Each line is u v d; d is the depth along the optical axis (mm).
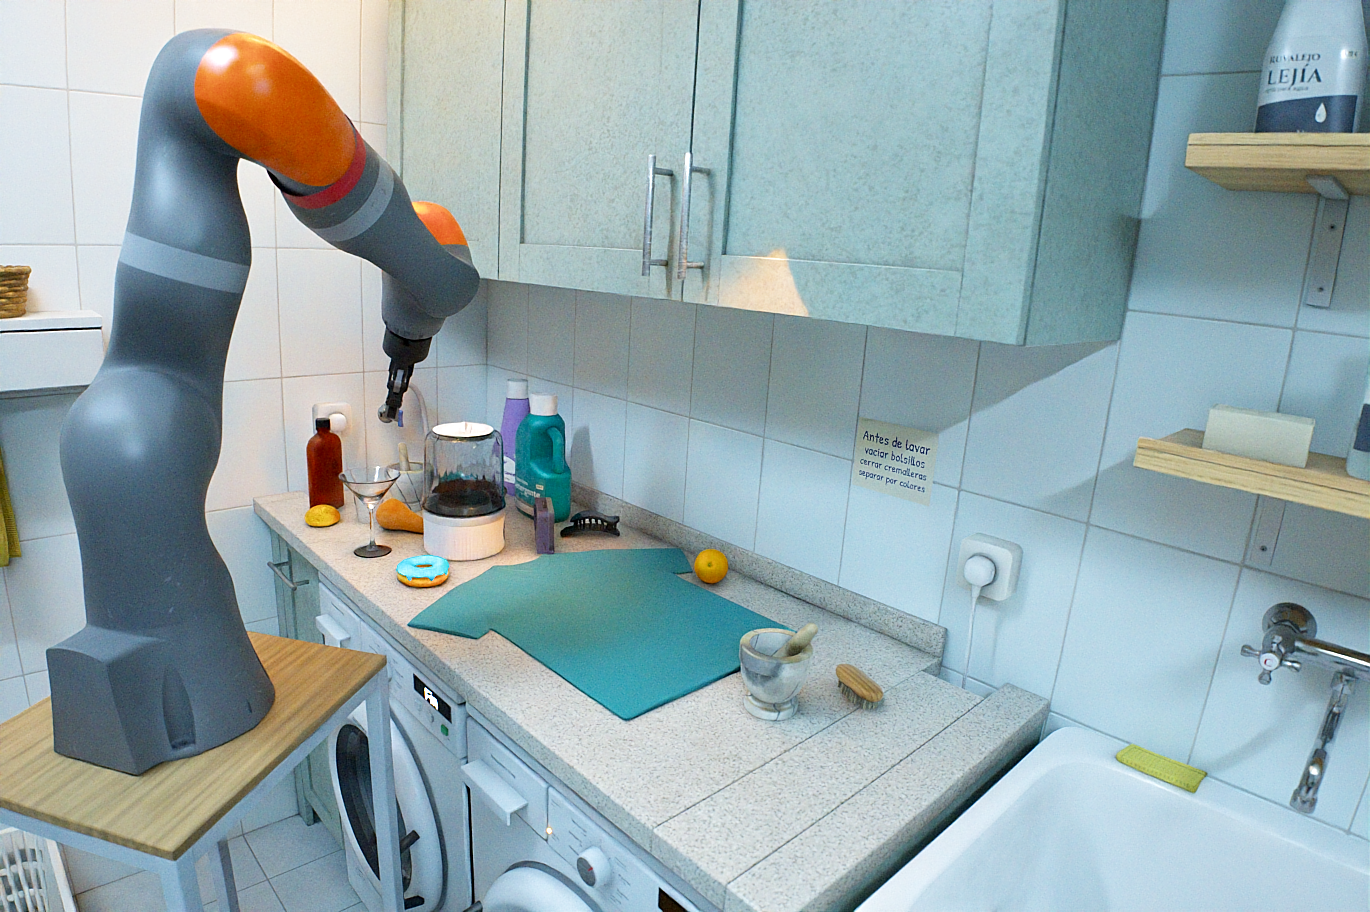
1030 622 1177
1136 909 1016
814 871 806
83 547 837
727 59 1040
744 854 826
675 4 1094
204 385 930
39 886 1649
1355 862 840
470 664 1177
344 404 1915
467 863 1312
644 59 1163
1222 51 902
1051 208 804
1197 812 961
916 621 1303
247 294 1741
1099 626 1102
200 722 908
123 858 770
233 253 858
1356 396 852
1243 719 975
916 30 853
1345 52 717
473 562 1556
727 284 1091
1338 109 729
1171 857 984
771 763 986
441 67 1585
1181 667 1026
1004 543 1176
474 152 1529
